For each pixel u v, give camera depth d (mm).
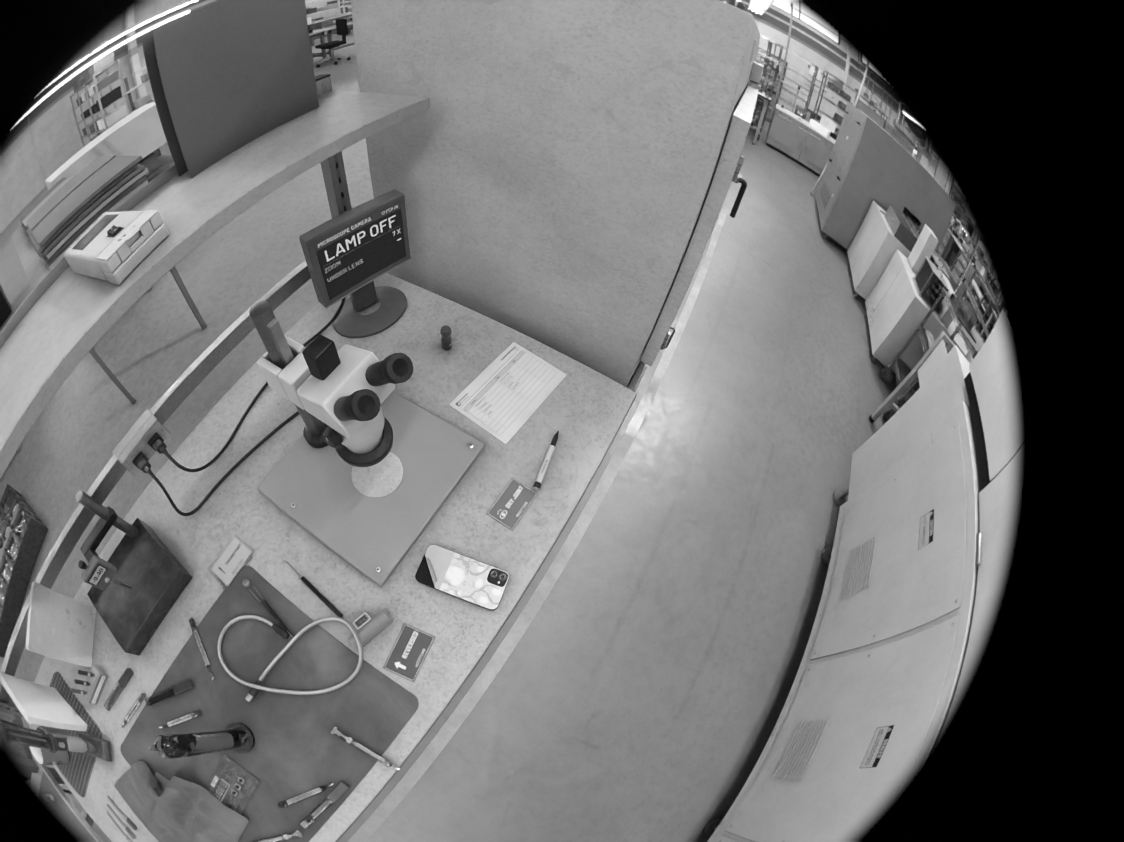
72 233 1108
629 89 491
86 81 3161
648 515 1745
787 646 1436
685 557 1655
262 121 523
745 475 1826
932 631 578
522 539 781
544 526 792
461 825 1171
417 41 574
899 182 1814
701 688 1394
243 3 310
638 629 1526
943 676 418
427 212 956
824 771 686
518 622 1552
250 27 361
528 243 877
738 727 1293
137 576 668
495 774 1276
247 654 667
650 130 533
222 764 556
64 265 407
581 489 825
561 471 843
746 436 1925
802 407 2019
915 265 1719
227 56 377
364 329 998
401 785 1249
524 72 554
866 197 2272
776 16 3660
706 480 1817
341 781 568
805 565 1604
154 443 719
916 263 1700
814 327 2345
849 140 2158
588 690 1423
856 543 1268
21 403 298
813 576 1576
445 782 1260
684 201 602
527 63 535
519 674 1460
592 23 415
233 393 928
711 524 1719
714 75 387
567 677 1450
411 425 870
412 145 809
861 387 2118
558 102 577
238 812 509
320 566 752
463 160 783
